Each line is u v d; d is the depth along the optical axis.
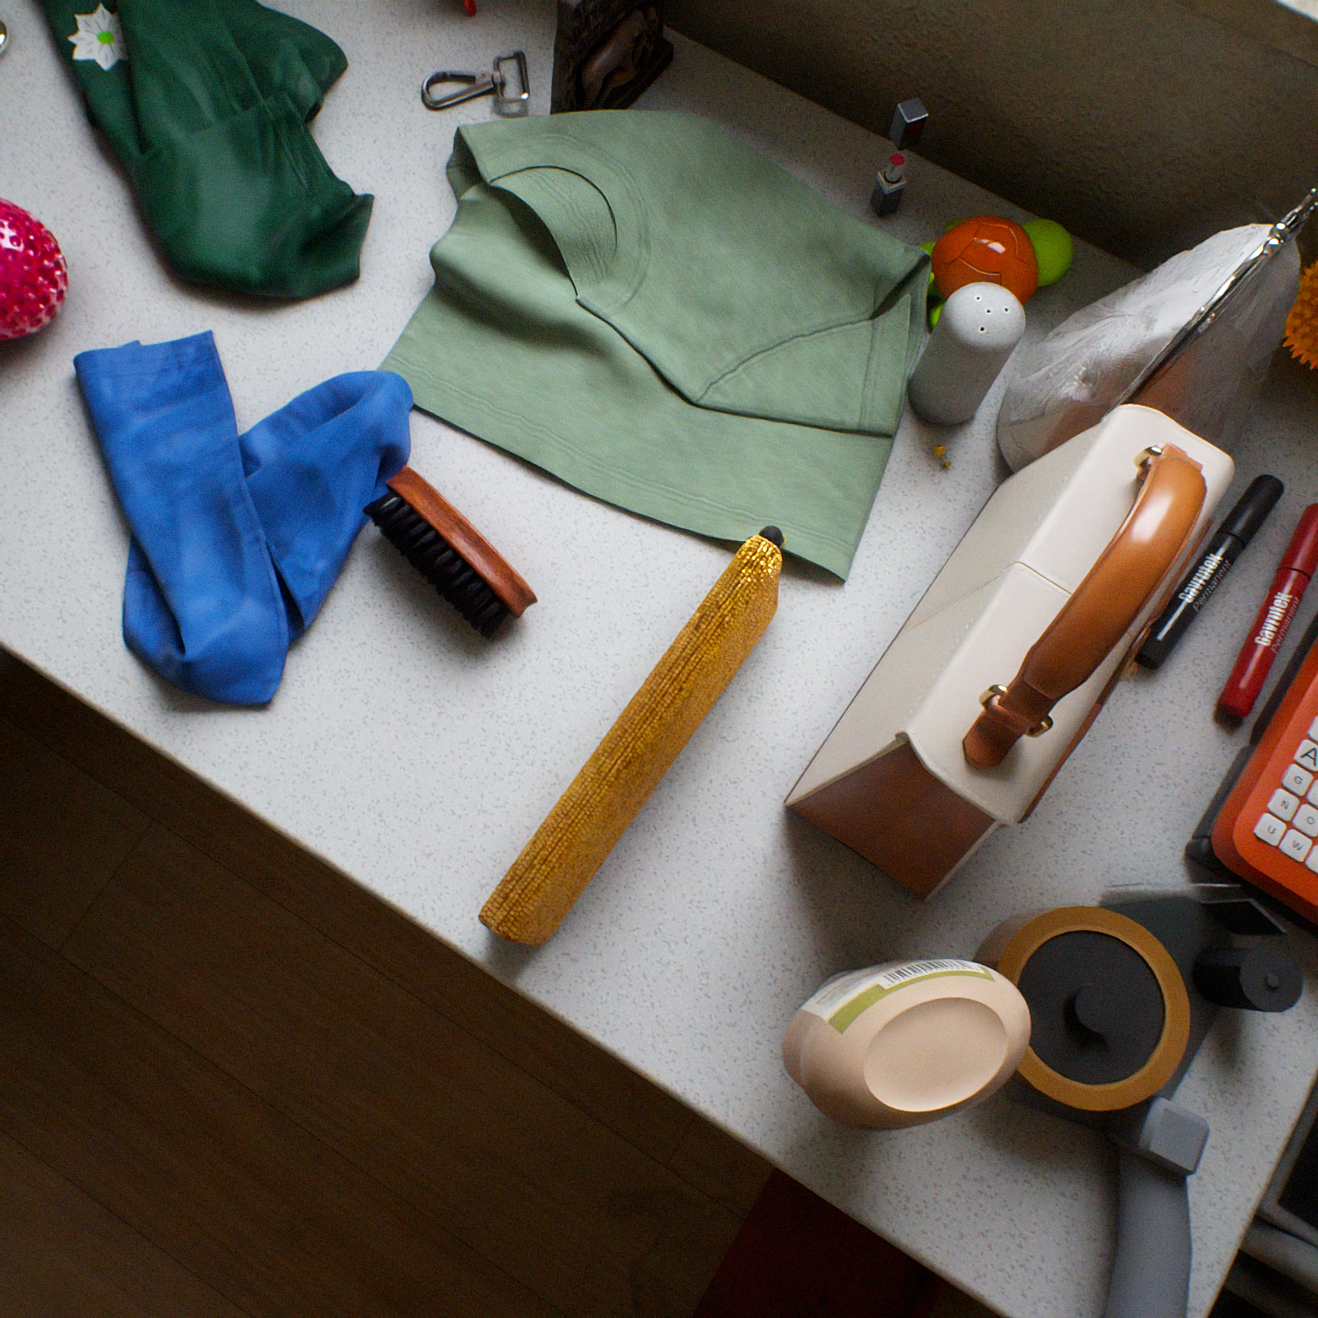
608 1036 0.603
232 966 1.331
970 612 0.504
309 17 0.769
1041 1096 0.591
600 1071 1.297
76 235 0.729
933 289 0.695
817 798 0.580
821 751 0.623
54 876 1.360
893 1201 0.581
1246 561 0.664
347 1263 1.251
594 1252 1.250
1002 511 0.596
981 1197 0.581
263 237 0.717
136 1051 1.309
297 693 0.652
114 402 0.684
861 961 0.611
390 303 0.714
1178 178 0.696
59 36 0.753
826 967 0.611
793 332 0.696
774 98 0.748
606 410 0.689
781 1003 0.606
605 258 0.702
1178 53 0.624
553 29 0.764
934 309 0.696
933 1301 1.180
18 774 1.391
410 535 0.634
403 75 0.756
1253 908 0.566
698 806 0.633
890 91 0.766
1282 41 0.555
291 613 0.661
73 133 0.748
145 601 0.663
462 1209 1.263
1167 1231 0.540
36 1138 1.287
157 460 0.676
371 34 0.764
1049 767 0.462
